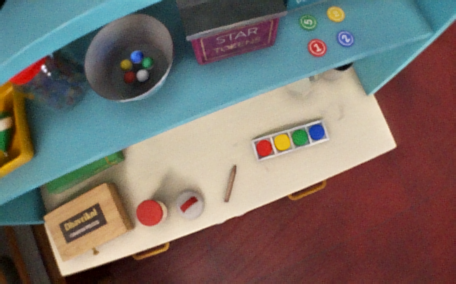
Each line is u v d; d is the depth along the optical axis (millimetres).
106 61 392
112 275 1295
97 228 643
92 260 680
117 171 713
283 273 1297
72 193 706
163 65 404
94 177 711
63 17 146
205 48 360
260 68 403
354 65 729
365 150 710
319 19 413
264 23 340
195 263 1310
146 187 706
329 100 730
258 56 405
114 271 1307
